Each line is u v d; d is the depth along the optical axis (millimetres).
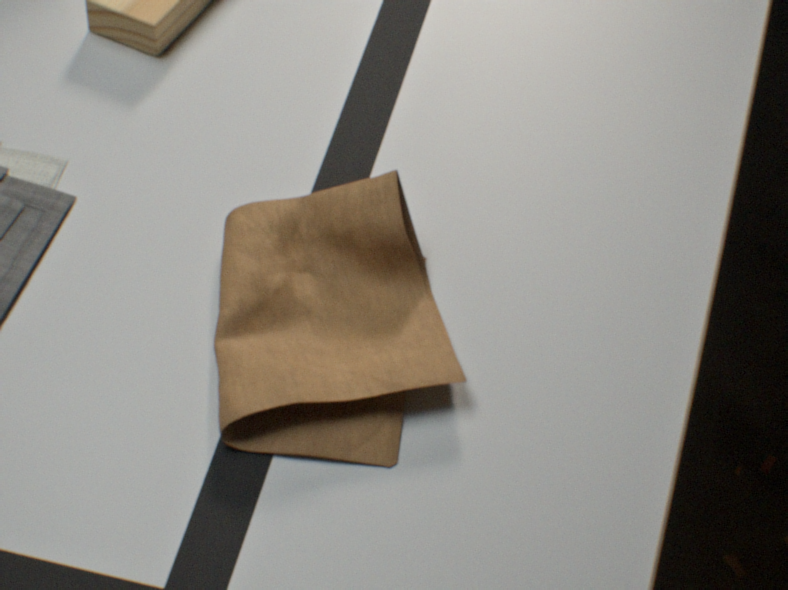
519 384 907
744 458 1818
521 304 940
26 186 981
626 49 1063
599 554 846
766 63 2184
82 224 969
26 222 963
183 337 922
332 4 1083
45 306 933
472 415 895
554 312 937
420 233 970
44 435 882
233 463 874
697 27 1077
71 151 1003
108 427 886
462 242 966
